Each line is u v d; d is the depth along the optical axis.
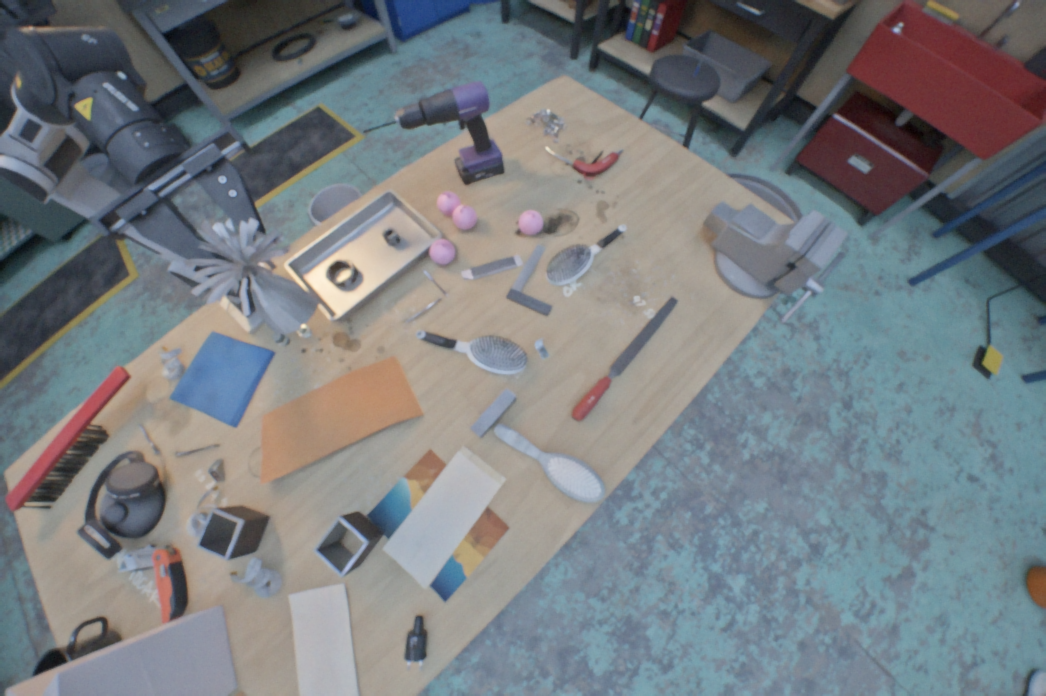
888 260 1.850
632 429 0.641
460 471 0.608
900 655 1.158
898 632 1.189
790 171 2.054
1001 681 1.093
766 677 1.158
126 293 1.777
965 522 1.331
